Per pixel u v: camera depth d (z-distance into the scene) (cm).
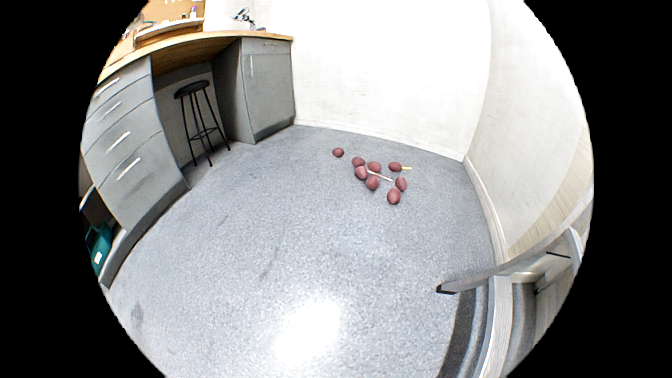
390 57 74.5
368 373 13.5
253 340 18.7
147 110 23.2
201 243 39.0
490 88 46.3
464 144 83.0
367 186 64.1
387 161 85.5
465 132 78.1
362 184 68.6
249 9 65.4
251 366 11.8
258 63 75.6
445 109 77.9
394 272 36.6
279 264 38.6
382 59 77.7
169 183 46.5
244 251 40.4
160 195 41.1
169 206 50.0
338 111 117.5
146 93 18.7
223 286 29.2
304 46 90.4
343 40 78.1
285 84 108.3
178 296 19.4
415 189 65.7
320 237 47.0
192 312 17.9
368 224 51.1
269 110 104.6
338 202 59.7
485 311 17.2
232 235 44.5
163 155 40.1
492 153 51.0
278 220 51.8
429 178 72.8
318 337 22.5
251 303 27.5
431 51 58.7
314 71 102.9
